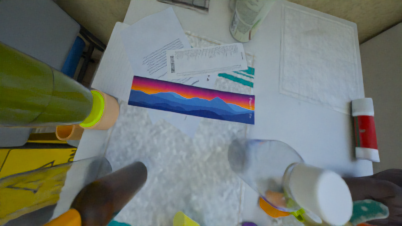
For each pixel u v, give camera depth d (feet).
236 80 0.730
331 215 0.209
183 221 0.434
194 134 0.649
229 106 0.693
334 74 0.803
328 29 0.872
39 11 1.025
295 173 0.265
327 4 0.906
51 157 1.695
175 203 0.583
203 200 0.594
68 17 1.219
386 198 0.484
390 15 0.865
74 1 1.598
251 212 0.612
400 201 0.461
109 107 0.570
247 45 0.799
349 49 0.852
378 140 0.853
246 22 0.663
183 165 0.618
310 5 0.940
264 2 0.553
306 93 0.760
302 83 0.771
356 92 0.789
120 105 0.652
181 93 0.682
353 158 0.705
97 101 0.529
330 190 0.217
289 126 0.714
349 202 0.216
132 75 0.684
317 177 0.225
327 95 0.769
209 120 0.672
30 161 1.506
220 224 0.580
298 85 0.766
